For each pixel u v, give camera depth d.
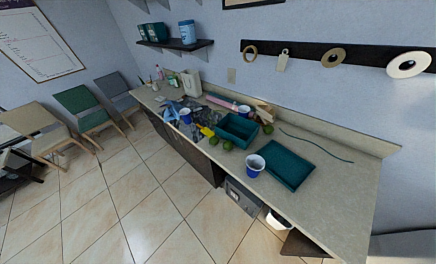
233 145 0.811
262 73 0.833
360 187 0.562
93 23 1.902
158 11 1.201
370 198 0.530
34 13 1.541
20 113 1.699
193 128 0.970
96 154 2.159
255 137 0.833
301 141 0.767
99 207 1.533
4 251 1.341
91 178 1.836
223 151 0.789
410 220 0.713
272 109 0.834
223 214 1.320
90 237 1.329
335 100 0.646
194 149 1.095
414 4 0.383
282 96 0.826
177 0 0.979
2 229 1.500
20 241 1.387
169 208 1.426
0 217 1.605
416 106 0.484
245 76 0.936
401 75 0.431
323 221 0.498
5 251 1.340
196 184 1.577
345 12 0.477
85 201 1.608
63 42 1.785
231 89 1.108
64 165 2.078
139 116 2.802
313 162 0.667
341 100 0.629
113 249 1.235
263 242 1.134
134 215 1.422
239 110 0.928
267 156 0.723
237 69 0.950
